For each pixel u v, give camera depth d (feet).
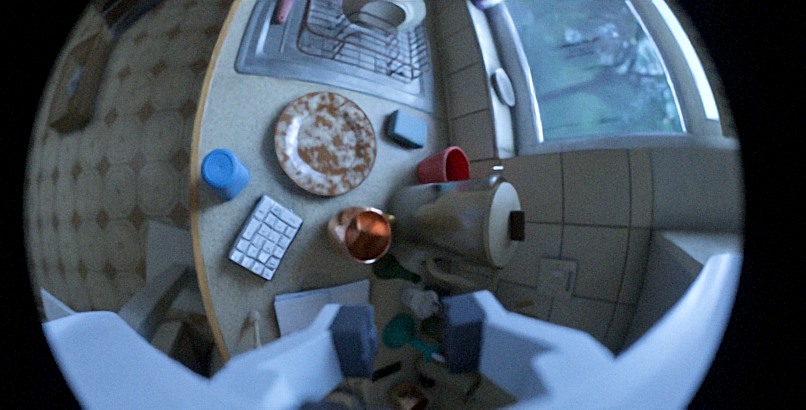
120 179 1.802
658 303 0.328
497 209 0.868
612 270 0.806
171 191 2.527
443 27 1.774
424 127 1.573
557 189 1.155
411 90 1.650
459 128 1.818
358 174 1.316
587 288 0.946
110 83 1.192
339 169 1.274
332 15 1.143
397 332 1.526
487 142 1.597
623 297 0.705
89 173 1.225
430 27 1.802
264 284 1.045
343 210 1.128
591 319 0.878
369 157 1.356
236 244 0.894
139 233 2.109
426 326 1.708
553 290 1.137
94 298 1.142
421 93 1.706
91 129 1.099
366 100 1.392
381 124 1.470
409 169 1.629
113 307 1.486
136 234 2.065
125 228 1.903
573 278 1.021
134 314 0.907
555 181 1.164
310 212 1.204
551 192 1.194
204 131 0.827
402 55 1.590
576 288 1.015
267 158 1.048
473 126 1.692
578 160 1.007
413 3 0.962
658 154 0.510
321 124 1.193
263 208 0.972
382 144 1.480
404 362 1.676
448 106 1.888
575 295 1.020
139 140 2.005
